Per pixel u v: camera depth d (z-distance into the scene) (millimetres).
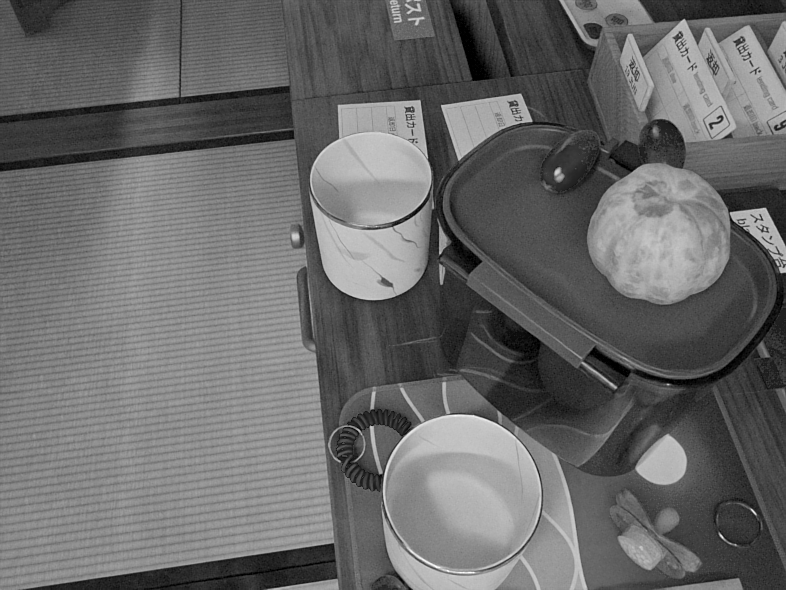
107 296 1446
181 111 1705
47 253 1502
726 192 604
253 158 1633
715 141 557
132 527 1210
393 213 588
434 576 377
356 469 474
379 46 708
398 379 523
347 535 466
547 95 671
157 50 1823
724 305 374
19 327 1411
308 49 707
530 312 359
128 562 1181
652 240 336
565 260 391
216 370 1359
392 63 696
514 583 447
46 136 1667
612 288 381
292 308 1428
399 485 446
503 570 378
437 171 624
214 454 1275
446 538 456
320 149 639
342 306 555
